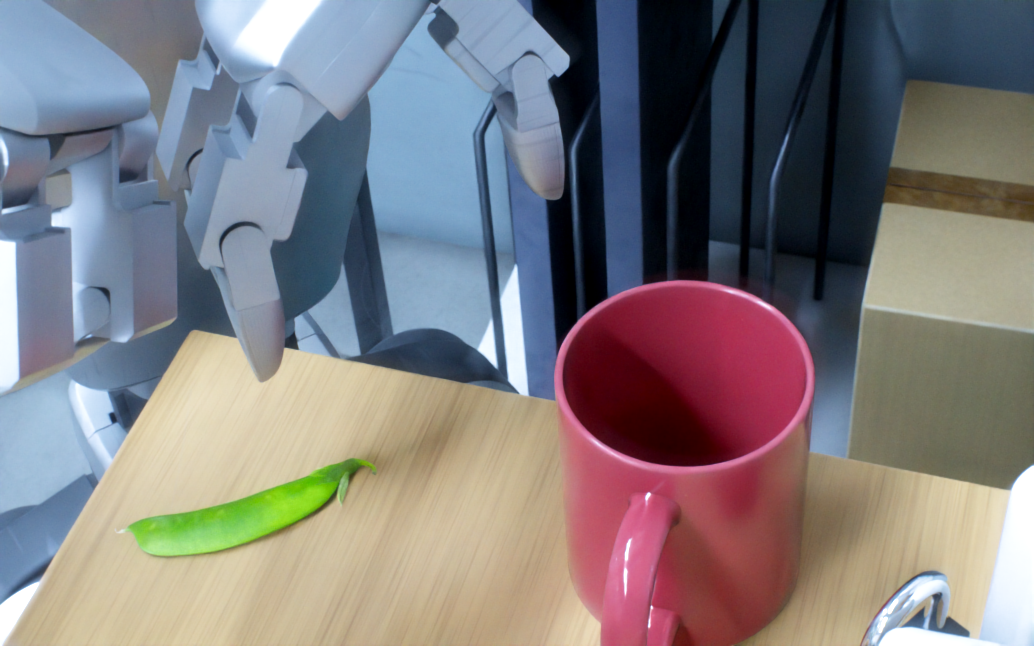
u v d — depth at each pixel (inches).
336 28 19.46
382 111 76.31
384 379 26.98
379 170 78.95
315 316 78.09
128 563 24.83
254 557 24.76
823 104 68.55
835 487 24.94
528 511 25.01
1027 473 18.47
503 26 21.39
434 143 76.69
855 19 65.29
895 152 60.69
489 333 72.27
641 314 22.87
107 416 34.01
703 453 24.91
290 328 32.56
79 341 19.04
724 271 73.88
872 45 65.87
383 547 24.73
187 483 25.79
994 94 62.52
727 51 68.21
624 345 23.15
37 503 71.59
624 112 52.61
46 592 24.56
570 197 61.38
